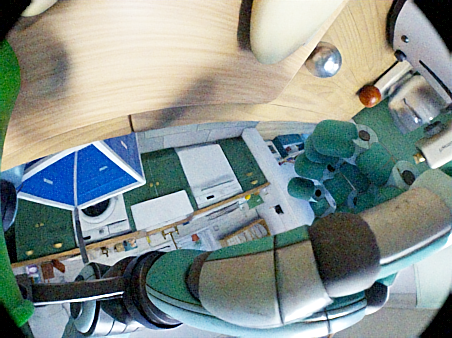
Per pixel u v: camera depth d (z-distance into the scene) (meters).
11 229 0.558
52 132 0.056
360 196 0.062
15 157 0.053
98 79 0.052
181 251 0.082
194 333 1.099
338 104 0.282
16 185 0.152
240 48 0.074
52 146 0.078
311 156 0.081
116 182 0.700
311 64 0.103
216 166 1.708
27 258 0.456
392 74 0.166
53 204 0.420
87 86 0.051
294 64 0.101
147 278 0.061
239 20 0.054
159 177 1.394
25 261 0.425
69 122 0.060
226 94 0.113
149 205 1.195
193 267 0.052
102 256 1.197
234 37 0.065
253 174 1.852
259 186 1.770
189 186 1.492
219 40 0.064
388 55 0.124
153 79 0.072
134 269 0.074
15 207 0.123
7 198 0.104
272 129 2.425
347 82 0.192
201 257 0.056
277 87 0.127
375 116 0.384
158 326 0.059
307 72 0.142
